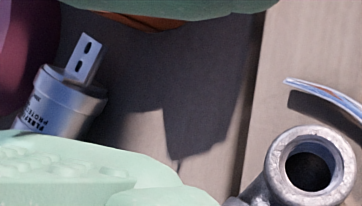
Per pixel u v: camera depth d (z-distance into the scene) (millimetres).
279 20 265
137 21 286
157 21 285
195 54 285
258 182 235
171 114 289
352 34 248
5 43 310
